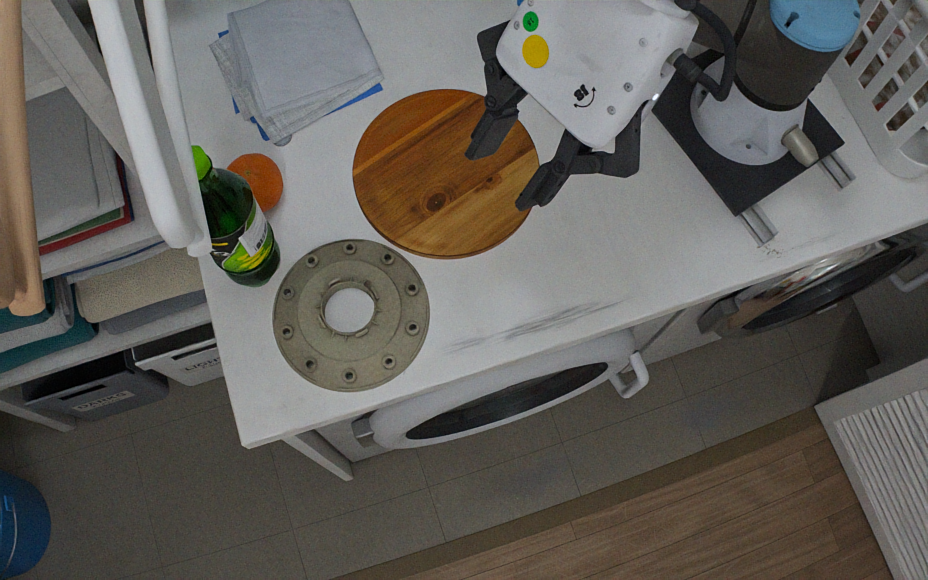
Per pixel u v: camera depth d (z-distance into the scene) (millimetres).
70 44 591
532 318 759
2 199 225
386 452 1613
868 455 1491
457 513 1576
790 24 608
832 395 1662
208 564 1531
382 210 781
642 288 770
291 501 1577
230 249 648
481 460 1611
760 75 682
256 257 687
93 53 634
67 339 1218
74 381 1618
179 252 1170
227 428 1623
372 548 1551
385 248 776
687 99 811
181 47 856
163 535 1547
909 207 807
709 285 773
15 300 214
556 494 1591
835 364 1685
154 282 1161
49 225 892
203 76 843
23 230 223
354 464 1604
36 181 907
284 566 1535
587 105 445
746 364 1683
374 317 740
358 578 1528
